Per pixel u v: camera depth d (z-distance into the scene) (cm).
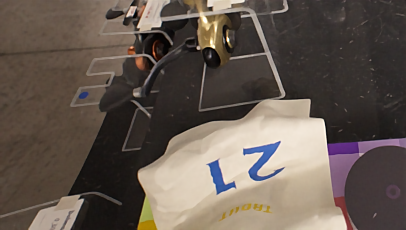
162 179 39.5
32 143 162.9
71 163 156.2
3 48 195.1
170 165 40.0
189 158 40.4
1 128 168.3
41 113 171.3
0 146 163.4
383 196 38.5
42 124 167.9
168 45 74.2
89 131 164.3
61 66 186.8
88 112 170.1
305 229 37.5
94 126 165.6
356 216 37.6
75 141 161.9
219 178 43.1
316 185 45.4
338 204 44.1
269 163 43.3
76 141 161.8
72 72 184.2
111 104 37.4
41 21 205.8
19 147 162.4
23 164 157.8
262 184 45.6
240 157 42.7
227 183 44.2
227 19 45.0
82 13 208.7
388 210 37.7
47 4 213.7
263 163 43.2
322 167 46.7
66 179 152.4
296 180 45.7
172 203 40.8
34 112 171.8
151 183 39.5
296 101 52.4
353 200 38.5
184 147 41.7
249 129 42.3
